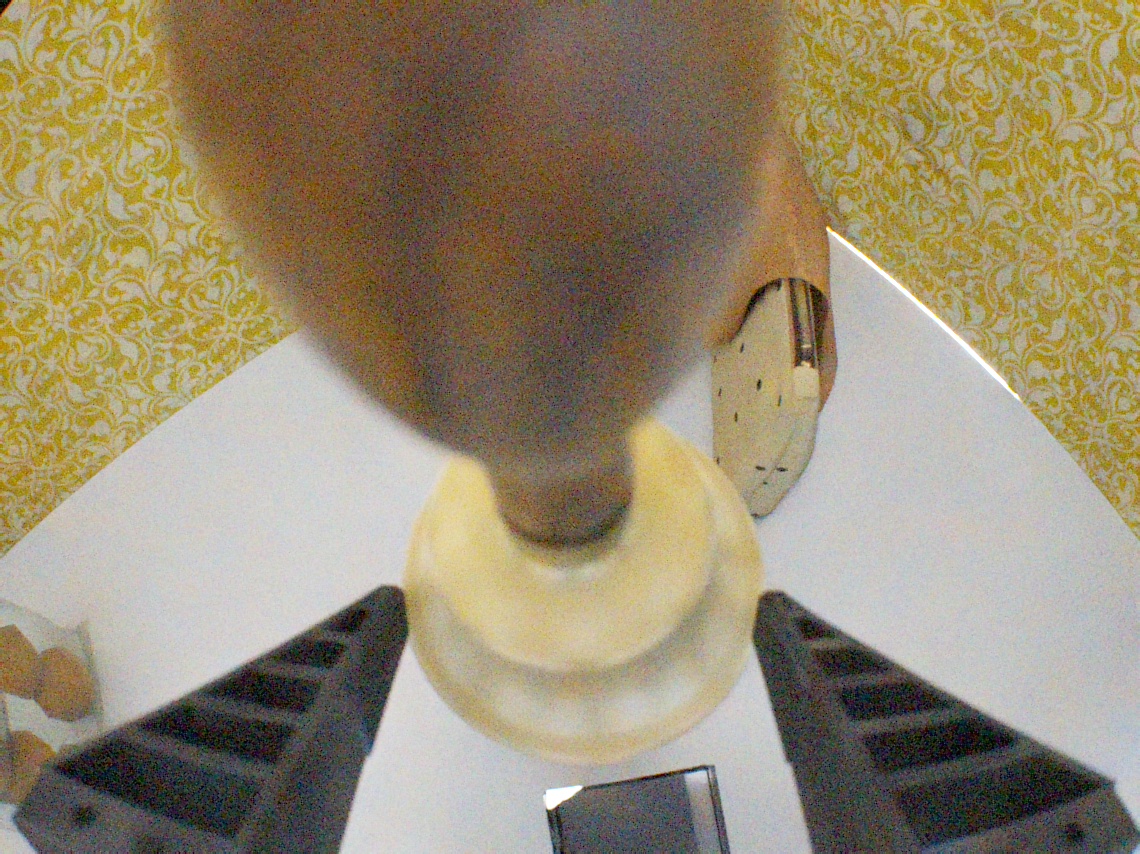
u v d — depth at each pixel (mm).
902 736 83
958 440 445
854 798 74
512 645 91
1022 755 70
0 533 390
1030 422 452
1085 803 56
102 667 363
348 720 96
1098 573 382
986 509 416
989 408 460
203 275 410
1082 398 400
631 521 89
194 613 389
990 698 347
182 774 71
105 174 297
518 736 127
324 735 85
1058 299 380
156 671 366
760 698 361
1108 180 287
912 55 367
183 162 336
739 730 352
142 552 411
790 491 429
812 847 85
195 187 356
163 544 415
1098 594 374
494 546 91
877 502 423
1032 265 387
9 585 390
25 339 322
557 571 87
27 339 323
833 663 109
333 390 479
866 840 67
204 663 371
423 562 137
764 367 318
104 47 235
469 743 352
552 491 57
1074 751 317
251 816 62
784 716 107
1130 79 225
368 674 105
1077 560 390
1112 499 408
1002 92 323
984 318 457
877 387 470
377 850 316
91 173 289
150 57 264
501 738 129
